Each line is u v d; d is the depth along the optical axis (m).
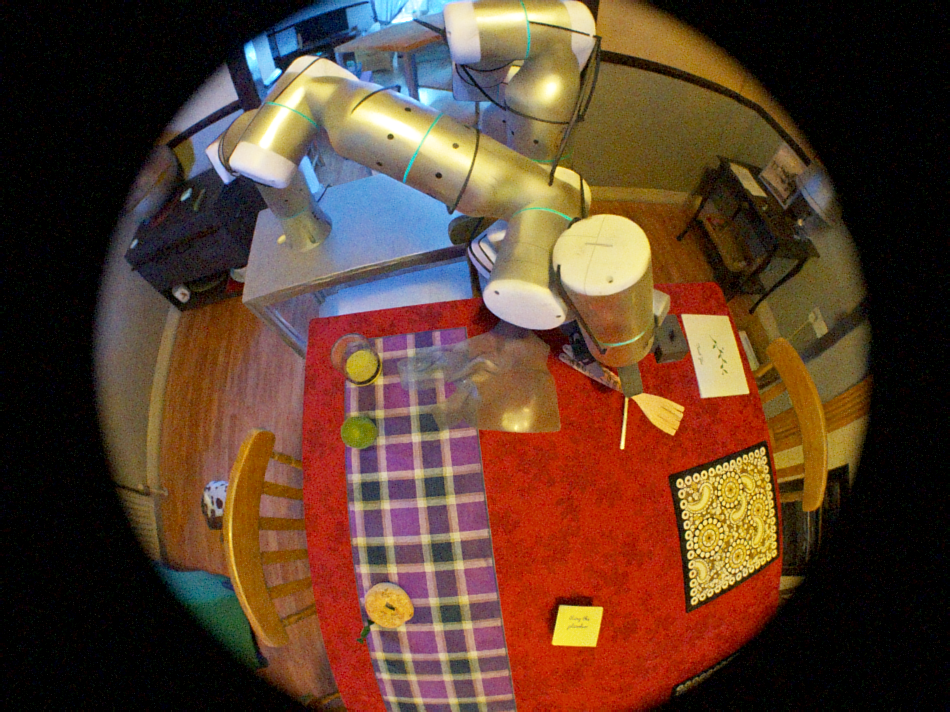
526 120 0.388
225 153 0.362
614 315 0.327
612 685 0.433
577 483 0.616
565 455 0.637
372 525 0.582
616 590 0.529
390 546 0.567
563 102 0.354
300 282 0.826
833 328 1.036
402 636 0.494
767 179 1.160
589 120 1.406
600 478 0.618
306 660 0.952
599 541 0.570
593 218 0.323
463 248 0.885
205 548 1.123
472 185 0.361
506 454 0.639
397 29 1.172
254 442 0.571
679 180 1.775
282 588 0.538
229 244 1.258
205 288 1.568
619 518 0.586
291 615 0.514
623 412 0.669
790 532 0.978
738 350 0.725
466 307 0.762
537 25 0.259
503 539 0.576
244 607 0.416
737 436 0.641
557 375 0.701
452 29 0.262
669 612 0.498
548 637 0.496
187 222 1.044
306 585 0.604
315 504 0.593
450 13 0.248
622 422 0.661
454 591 0.535
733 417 0.658
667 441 0.643
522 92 0.356
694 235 1.855
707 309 0.769
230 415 1.400
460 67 0.462
